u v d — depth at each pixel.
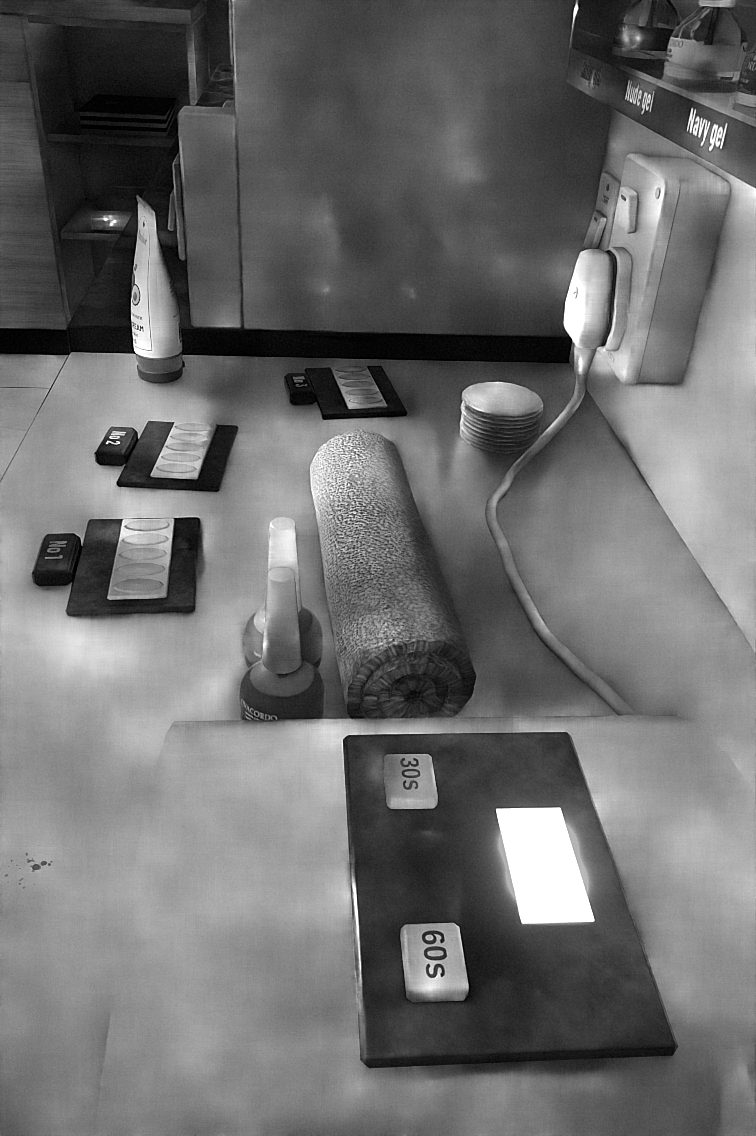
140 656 0.453
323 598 0.500
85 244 2.883
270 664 0.398
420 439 0.666
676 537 0.571
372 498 0.484
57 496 0.574
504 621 0.491
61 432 0.646
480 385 0.673
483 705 0.436
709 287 0.532
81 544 0.531
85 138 2.448
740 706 0.445
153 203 1.106
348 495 0.492
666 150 0.596
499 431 0.644
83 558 0.511
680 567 0.543
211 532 0.549
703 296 0.539
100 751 0.400
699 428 0.545
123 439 0.616
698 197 0.508
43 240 2.543
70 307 2.690
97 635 0.464
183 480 0.589
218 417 0.679
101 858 0.354
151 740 0.406
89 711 0.419
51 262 2.576
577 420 0.706
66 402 0.687
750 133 0.364
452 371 0.775
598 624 0.493
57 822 0.367
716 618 0.503
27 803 0.374
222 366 0.759
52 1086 0.285
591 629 0.489
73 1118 0.278
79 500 0.572
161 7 2.267
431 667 0.387
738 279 0.498
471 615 0.494
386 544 0.446
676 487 0.577
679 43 0.462
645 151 0.631
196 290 0.752
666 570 0.540
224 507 0.574
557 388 0.756
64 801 0.376
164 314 0.692
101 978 0.314
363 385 0.719
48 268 2.585
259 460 0.627
